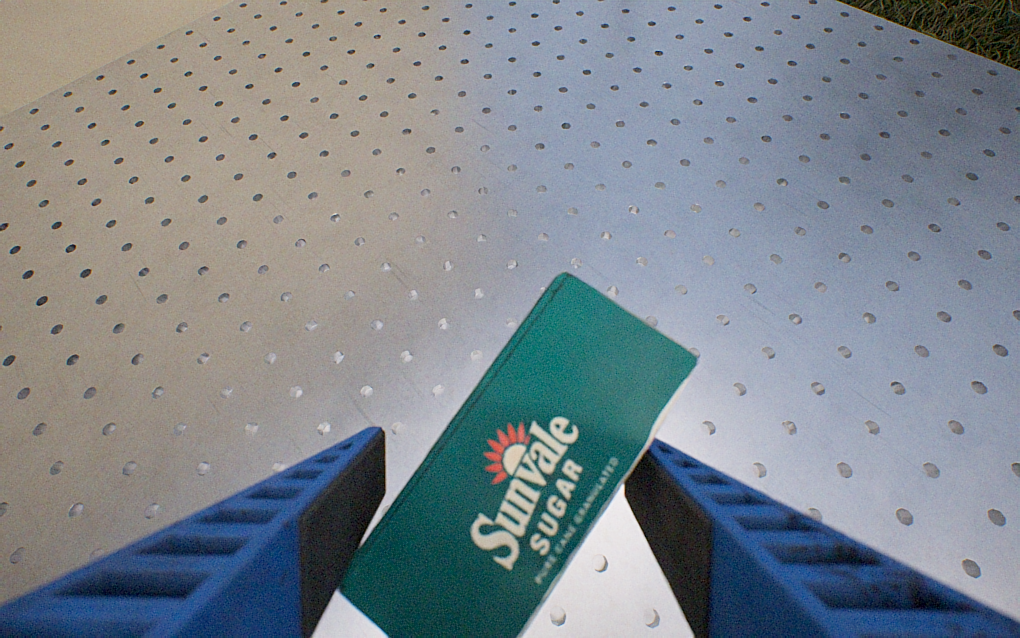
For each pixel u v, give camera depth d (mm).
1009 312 416
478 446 96
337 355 440
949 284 432
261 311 459
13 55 667
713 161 520
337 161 552
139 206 535
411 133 568
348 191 529
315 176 543
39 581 356
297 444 395
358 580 92
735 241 468
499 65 621
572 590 334
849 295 433
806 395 391
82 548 365
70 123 613
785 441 374
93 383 432
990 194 478
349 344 437
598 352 99
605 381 97
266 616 62
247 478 384
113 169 567
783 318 425
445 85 608
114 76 657
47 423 416
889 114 540
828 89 565
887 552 334
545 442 95
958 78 562
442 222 500
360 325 446
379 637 327
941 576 326
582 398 96
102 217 530
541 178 522
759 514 71
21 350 453
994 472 355
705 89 577
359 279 471
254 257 491
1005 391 384
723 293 441
